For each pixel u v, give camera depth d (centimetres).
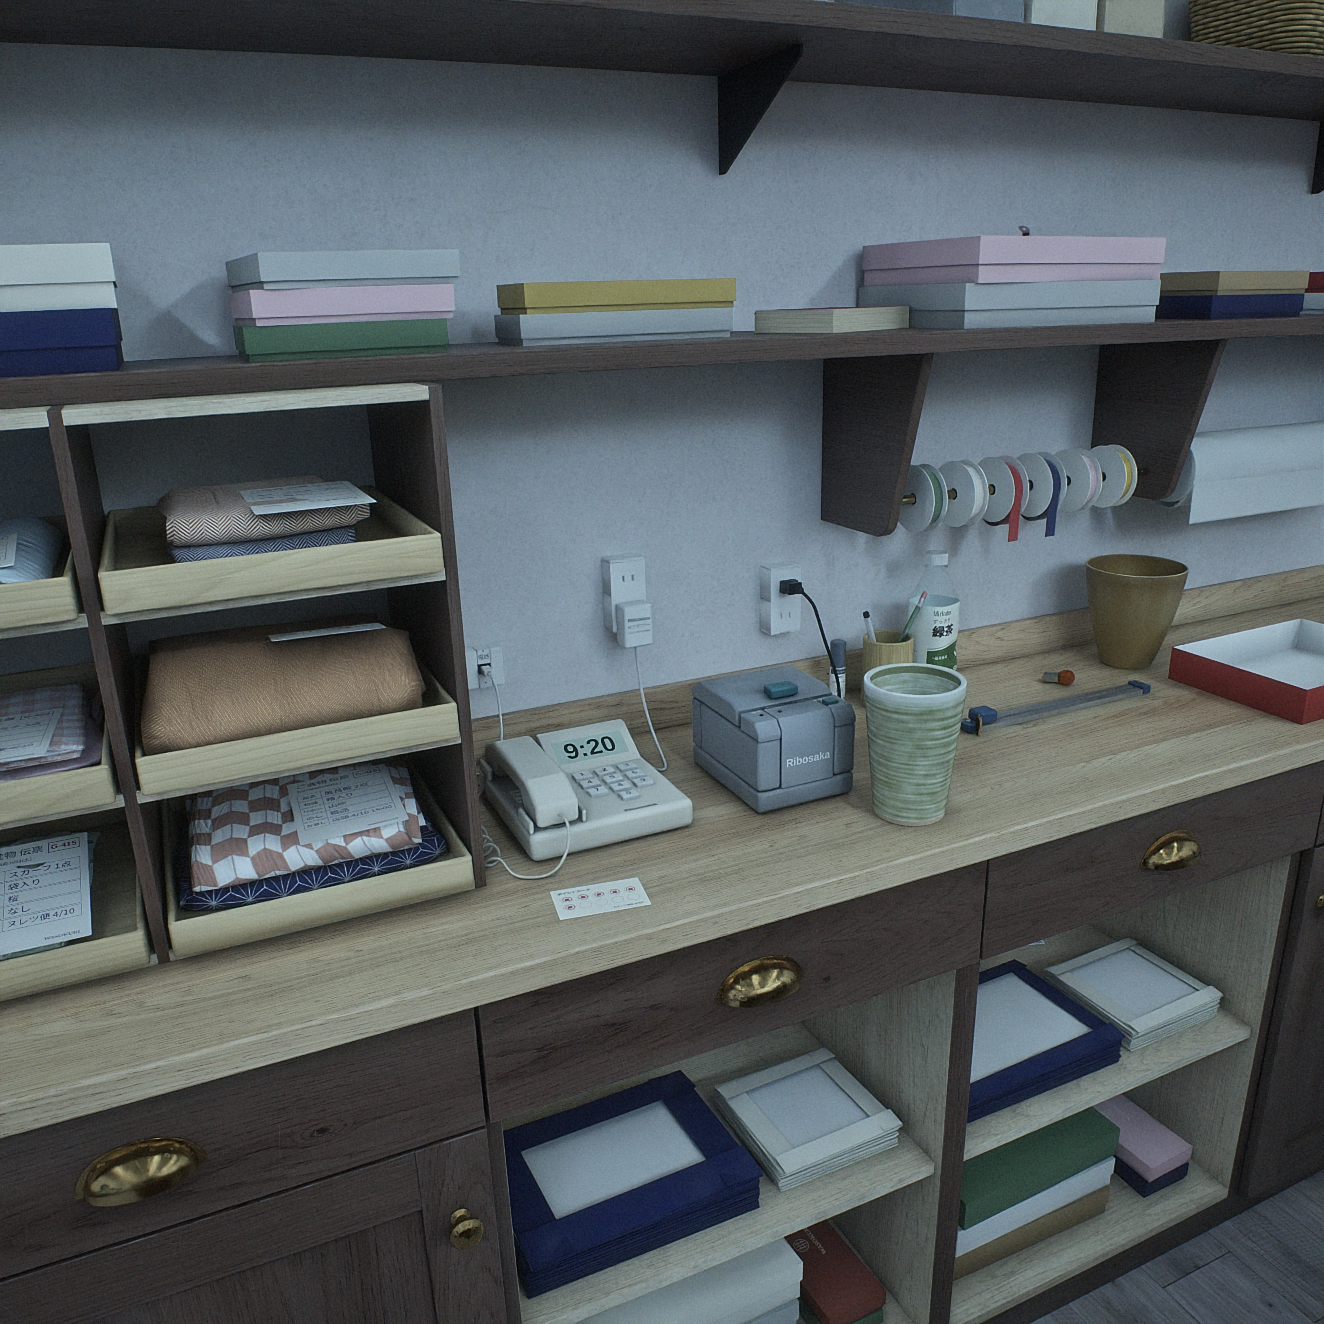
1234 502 165.3
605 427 136.5
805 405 147.6
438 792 120.7
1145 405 160.1
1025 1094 149.2
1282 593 199.0
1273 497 168.8
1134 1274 168.3
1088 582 167.5
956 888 122.2
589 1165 134.6
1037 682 163.9
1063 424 167.7
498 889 110.5
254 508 96.9
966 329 124.9
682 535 145.3
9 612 84.3
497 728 140.0
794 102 134.9
